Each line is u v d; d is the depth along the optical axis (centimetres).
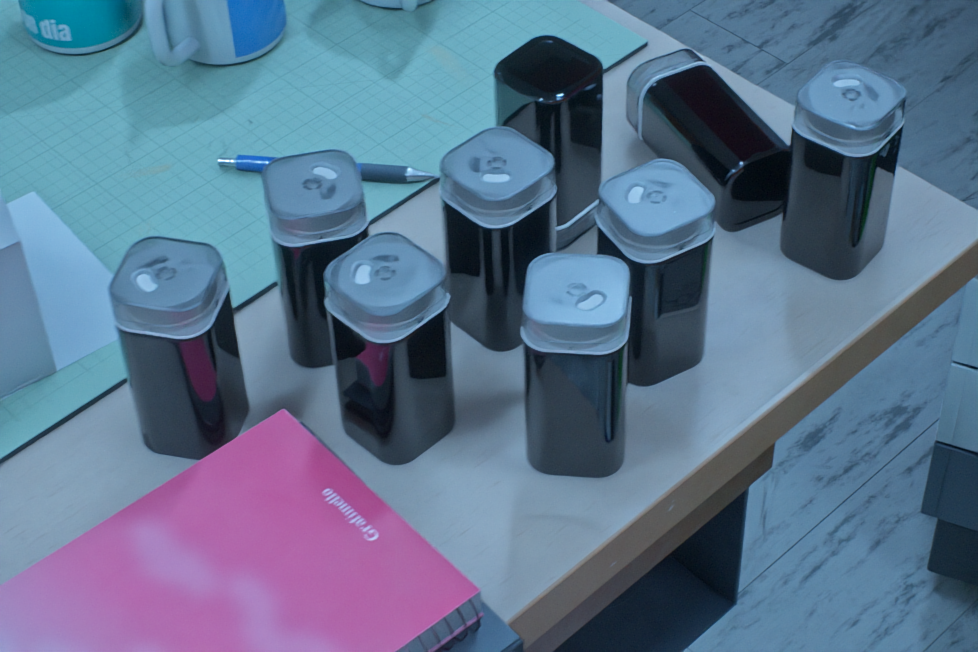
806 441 230.3
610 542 100.9
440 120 124.8
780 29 287.8
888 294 113.0
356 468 104.8
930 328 243.0
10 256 102.8
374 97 126.7
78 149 123.9
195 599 94.8
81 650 92.8
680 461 104.4
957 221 117.3
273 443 101.8
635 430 106.1
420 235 117.8
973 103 274.2
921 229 116.8
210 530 97.8
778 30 287.6
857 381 236.9
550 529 101.4
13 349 106.9
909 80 278.3
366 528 97.6
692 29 288.5
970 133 269.5
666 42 130.8
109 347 111.2
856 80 108.7
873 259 115.1
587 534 101.1
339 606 94.2
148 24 123.0
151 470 105.1
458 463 104.8
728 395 107.7
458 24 132.1
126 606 94.6
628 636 138.2
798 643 209.9
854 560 217.6
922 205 118.4
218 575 95.8
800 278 114.2
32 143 124.4
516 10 133.0
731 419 106.5
